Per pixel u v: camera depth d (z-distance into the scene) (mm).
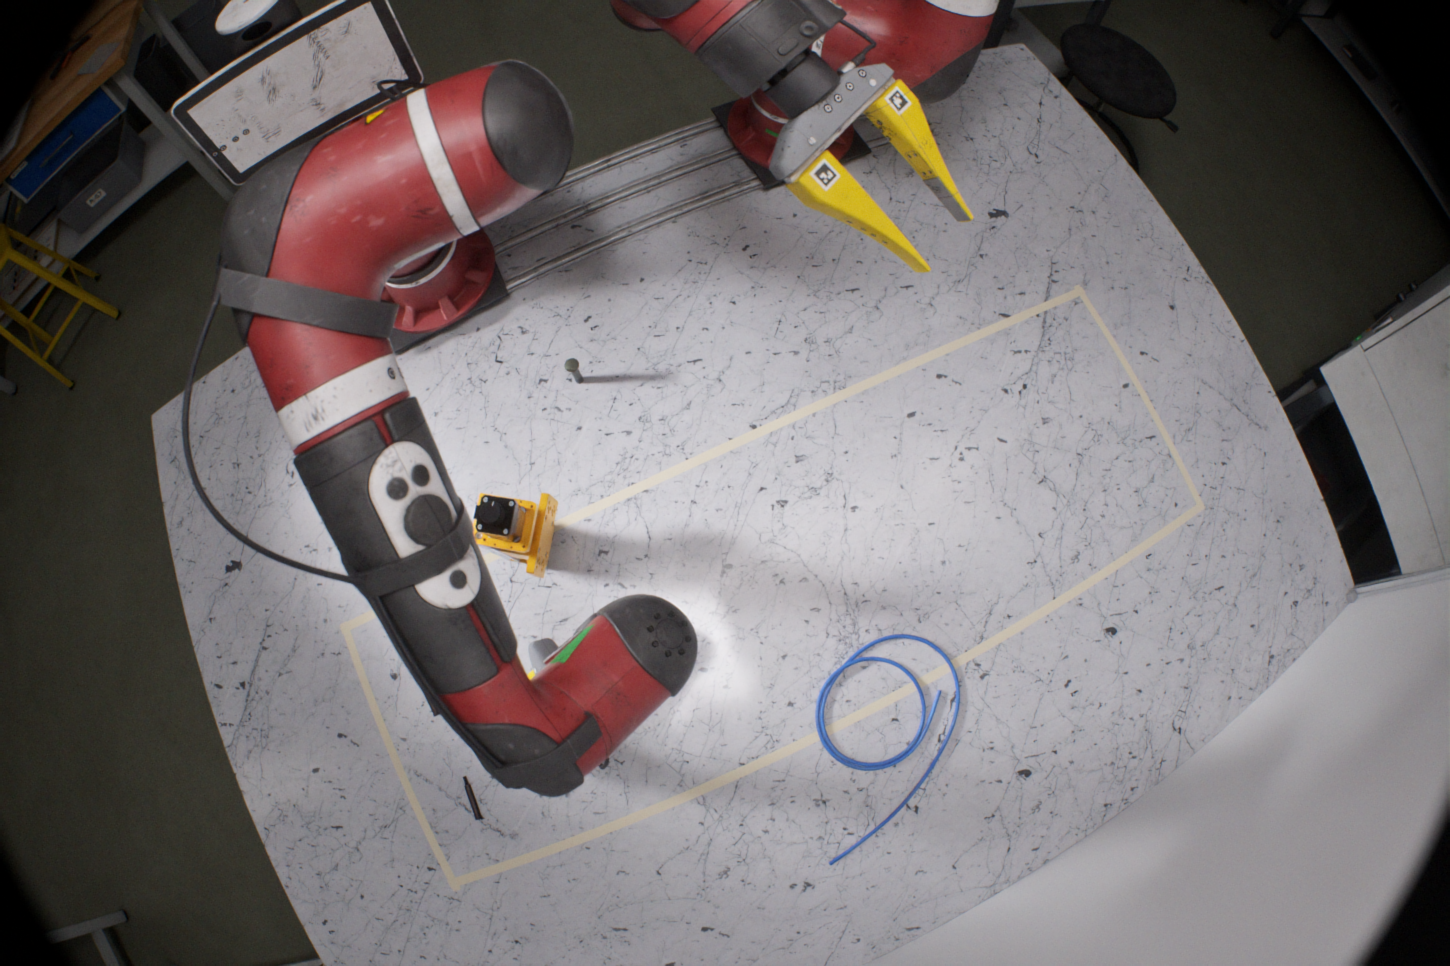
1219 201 1945
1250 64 2151
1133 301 1034
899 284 1040
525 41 2113
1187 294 1039
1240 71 2131
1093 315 1028
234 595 956
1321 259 1905
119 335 1920
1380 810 419
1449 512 773
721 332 1027
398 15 2200
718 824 882
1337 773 541
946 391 1002
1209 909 508
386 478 393
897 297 1036
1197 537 947
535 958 839
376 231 359
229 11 435
